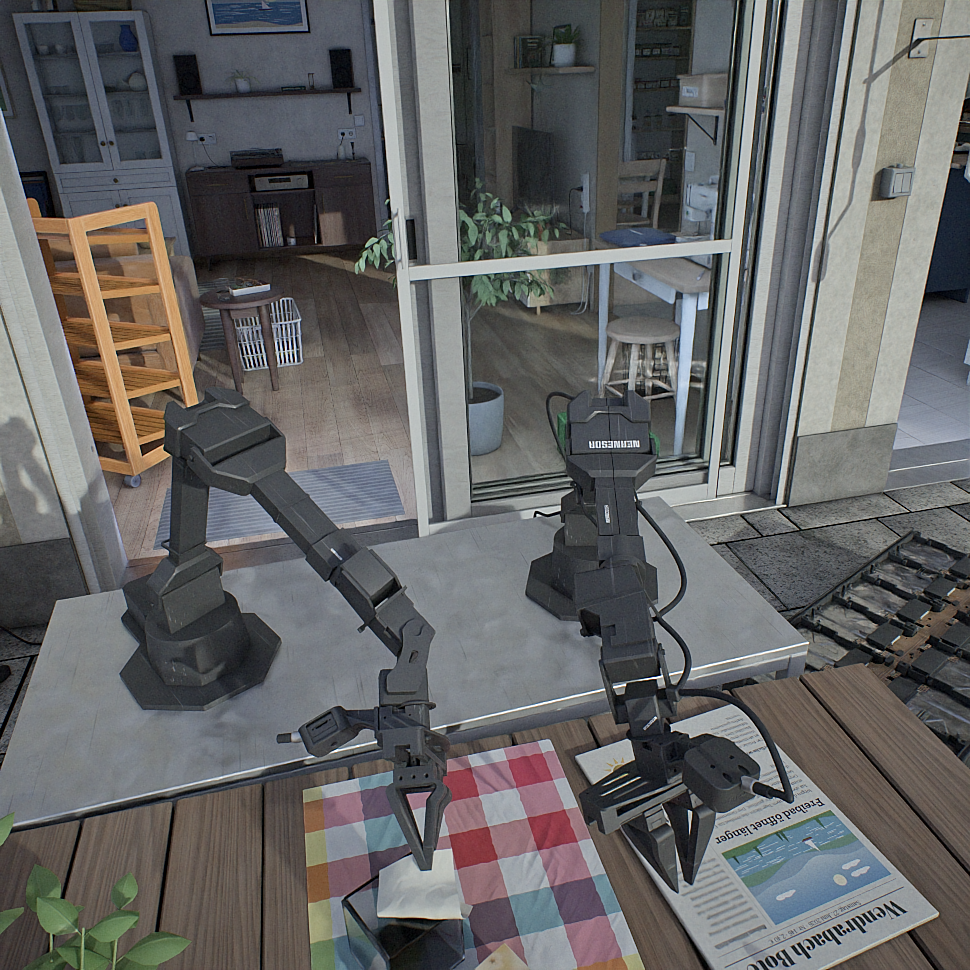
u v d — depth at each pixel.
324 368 4.580
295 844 0.880
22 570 2.417
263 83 6.823
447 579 1.324
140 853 0.877
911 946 0.756
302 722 1.044
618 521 0.839
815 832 0.863
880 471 3.016
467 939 0.776
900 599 2.237
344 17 6.750
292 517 0.857
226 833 0.896
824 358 2.756
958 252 5.106
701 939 0.762
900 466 3.240
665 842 0.694
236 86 6.654
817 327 2.697
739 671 1.138
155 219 3.183
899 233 2.616
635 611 0.731
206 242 6.827
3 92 6.429
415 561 1.375
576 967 0.749
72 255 3.812
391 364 4.600
